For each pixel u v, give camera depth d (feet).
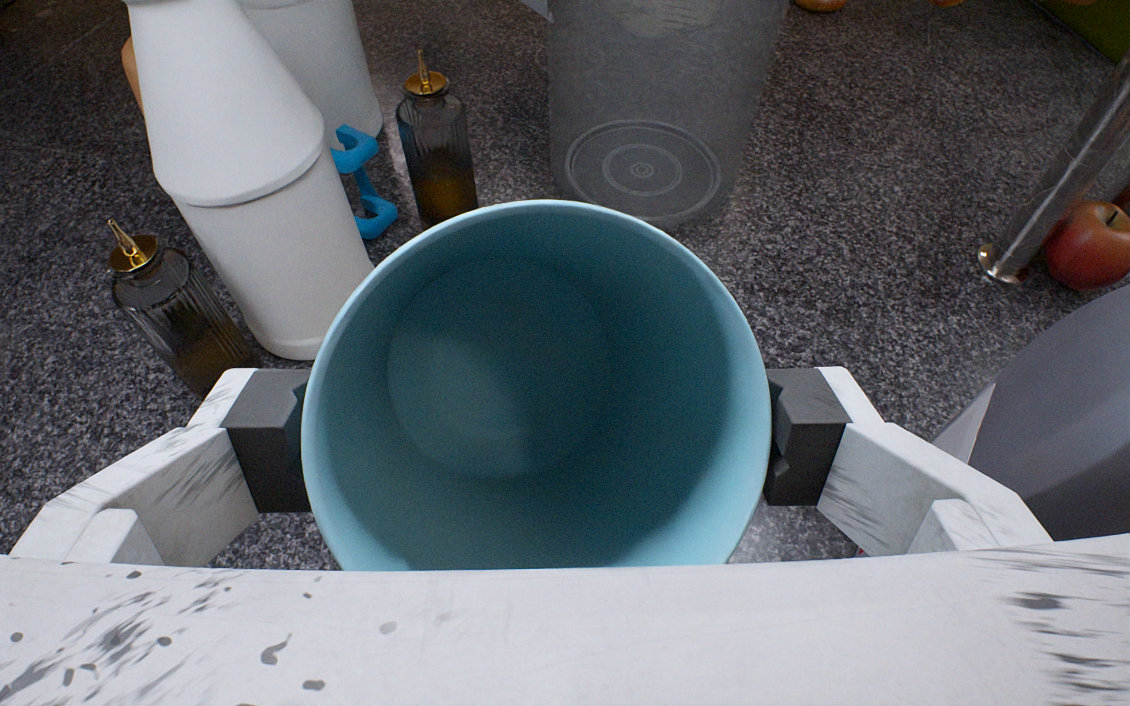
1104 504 0.552
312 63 1.400
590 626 0.169
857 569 0.190
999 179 1.699
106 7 2.178
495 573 0.187
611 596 0.179
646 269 0.361
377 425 0.461
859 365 1.308
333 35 1.387
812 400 0.310
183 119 0.813
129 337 1.286
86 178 1.583
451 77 1.870
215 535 0.285
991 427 0.746
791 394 0.314
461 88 1.837
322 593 0.176
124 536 0.215
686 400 0.414
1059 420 0.598
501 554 0.418
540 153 1.671
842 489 0.308
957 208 1.614
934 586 0.182
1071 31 2.328
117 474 0.243
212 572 0.181
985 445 0.732
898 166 1.703
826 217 1.567
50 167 1.612
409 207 1.535
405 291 0.433
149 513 0.249
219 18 0.770
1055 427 0.599
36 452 1.120
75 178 1.584
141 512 0.245
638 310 0.454
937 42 2.151
